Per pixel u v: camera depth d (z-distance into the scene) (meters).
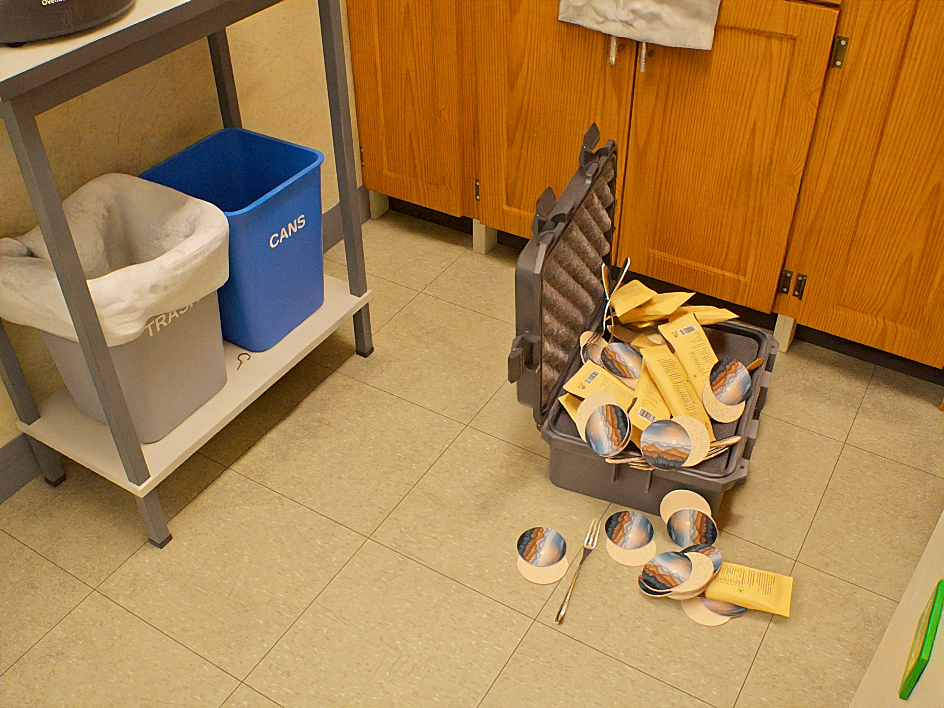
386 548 1.489
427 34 1.846
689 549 1.449
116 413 1.304
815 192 1.619
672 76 1.626
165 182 1.570
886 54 1.410
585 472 1.534
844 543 1.487
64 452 1.465
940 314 1.598
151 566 1.463
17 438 1.549
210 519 1.537
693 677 1.306
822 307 1.715
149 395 1.403
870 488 1.578
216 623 1.381
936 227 1.522
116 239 1.510
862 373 1.810
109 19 1.073
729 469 1.436
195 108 1.663
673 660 1.327
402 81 1.938
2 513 1.547
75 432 1.486
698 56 1.573
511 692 1.291
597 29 1.584
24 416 1.487
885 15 1.379
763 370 1.617
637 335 1.670
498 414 1.729
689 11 1.503
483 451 1.656
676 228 1.788
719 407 1.530
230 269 1.513
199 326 1.446
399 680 1.307
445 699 1.284
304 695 1.289
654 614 1.388
